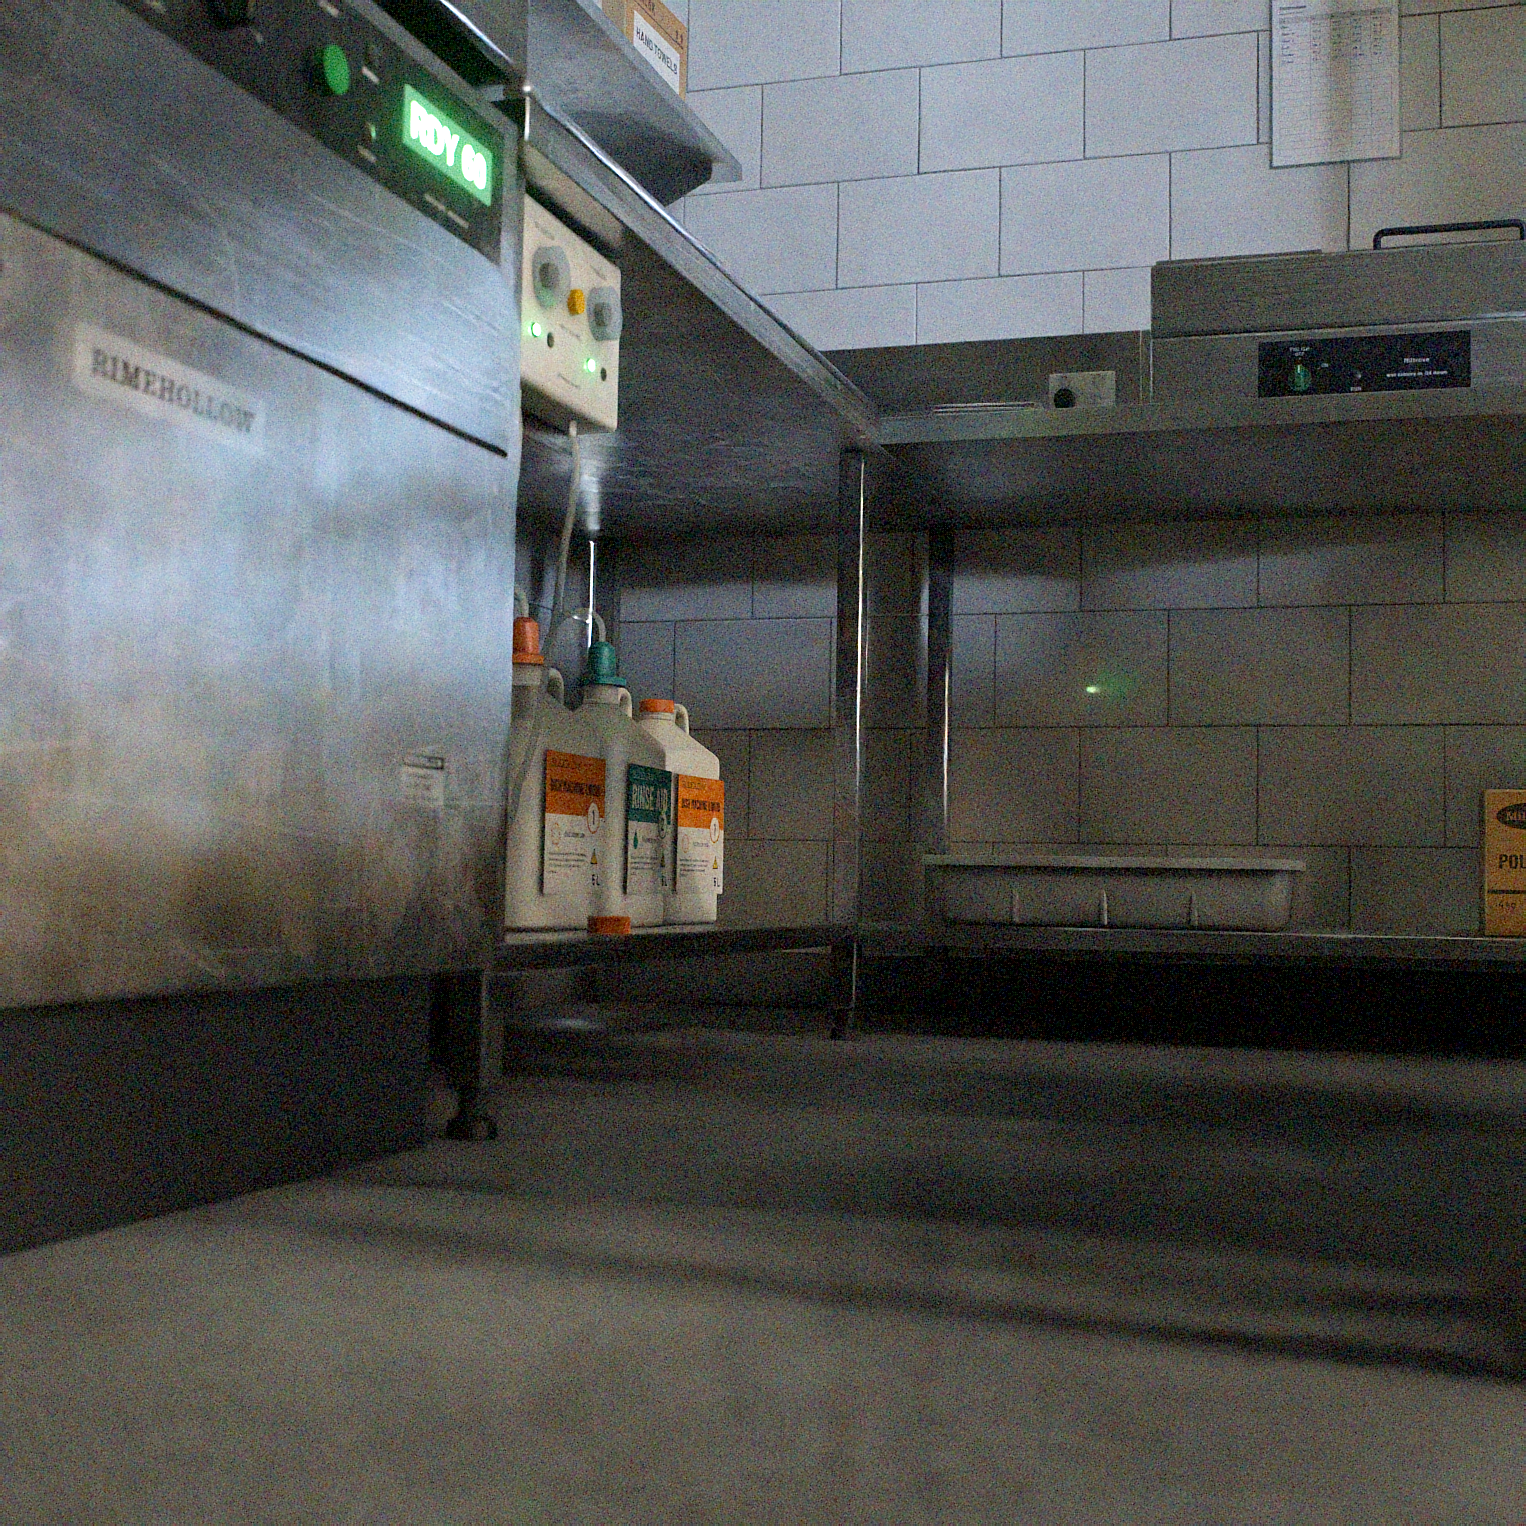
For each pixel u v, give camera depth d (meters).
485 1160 1.571
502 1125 1.795
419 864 1.518
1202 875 2.725
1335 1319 1.039
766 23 3.700
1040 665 3.466
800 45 3.676
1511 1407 0.863
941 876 2.839
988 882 2.816
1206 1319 1.034
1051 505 3.276
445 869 1.560
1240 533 3.375
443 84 1.554
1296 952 2.658
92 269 1.134
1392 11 3.347
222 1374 0.882
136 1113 1.256
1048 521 3.420
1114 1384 0.895
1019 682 3.475
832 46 3.657
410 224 1.503
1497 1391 0.891
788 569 3.618
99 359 1.140
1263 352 2.918
